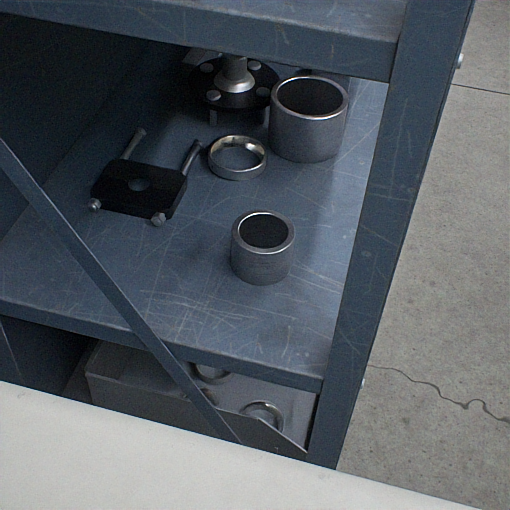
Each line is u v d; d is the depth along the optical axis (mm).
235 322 732
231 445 273
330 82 933
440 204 1665
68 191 863
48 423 272
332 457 790
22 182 585
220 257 797
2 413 274
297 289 769
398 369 1322
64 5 455
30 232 809
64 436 268
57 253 788
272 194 879
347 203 874
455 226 1613
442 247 1562
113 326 721
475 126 1902
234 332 722
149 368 1125
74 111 914
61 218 606
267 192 881
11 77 745
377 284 564
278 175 906
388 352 1349
